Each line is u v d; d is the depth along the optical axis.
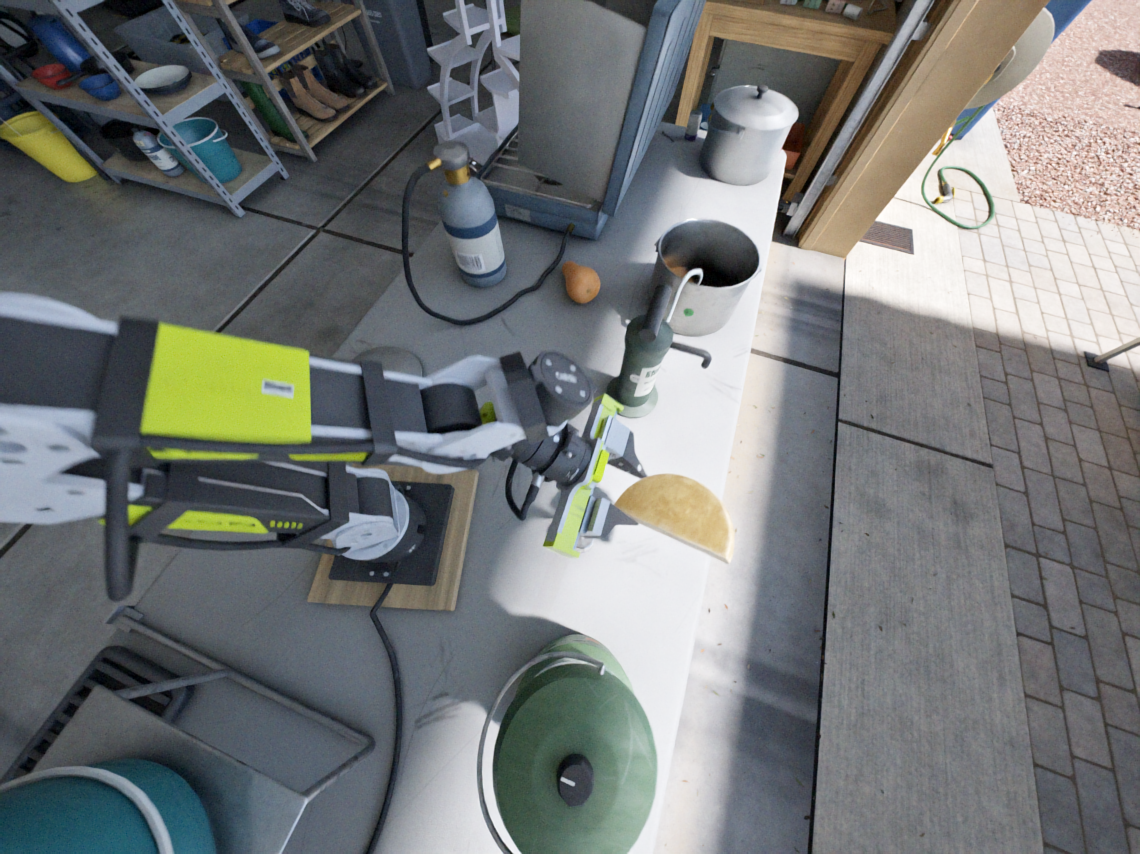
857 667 1.107
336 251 1.839
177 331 0.197
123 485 0.161
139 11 3.016
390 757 0.430
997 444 1.441
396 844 0.398
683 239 0.702
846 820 0.956
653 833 0.406
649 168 0.947
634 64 0.530
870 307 1.742
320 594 0.490
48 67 1.622
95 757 0.310
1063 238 1.997
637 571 0.525
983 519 1.310
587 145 0.649
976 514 1.317
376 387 0.259
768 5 1.444
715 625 1.150
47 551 1.204
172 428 0.175
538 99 0.615
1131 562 1.253
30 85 1.641
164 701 0.432
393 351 0.664
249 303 1.691
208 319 1.638
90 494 0.200
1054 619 1.172
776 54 1.804
